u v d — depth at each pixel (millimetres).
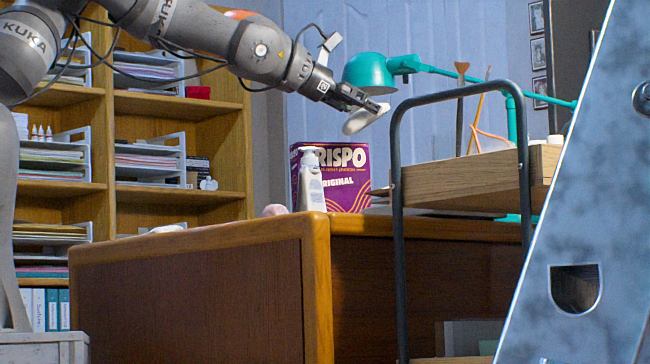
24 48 2975
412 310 2905
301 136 6326
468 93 2645
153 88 5983
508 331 1072
